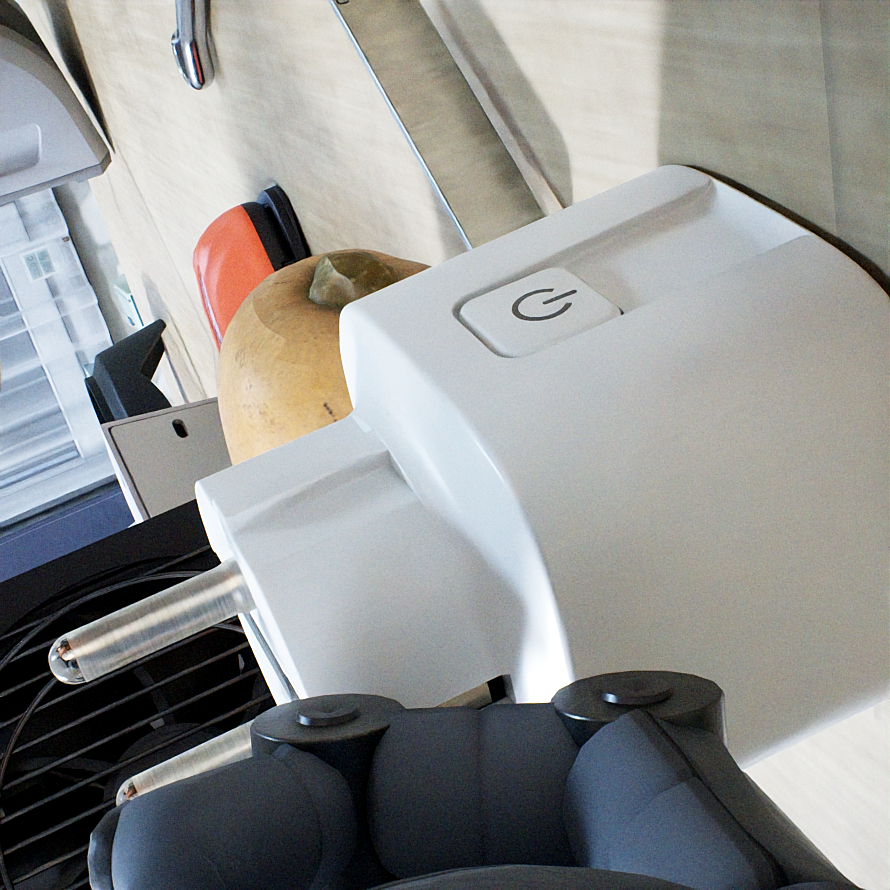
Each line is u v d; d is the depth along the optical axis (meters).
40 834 0.353
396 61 0.208
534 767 0.107
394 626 0.132
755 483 0.130
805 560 0.136
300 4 0.278
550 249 0.151
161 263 0.629
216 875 0.098
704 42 0.150
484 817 0.107
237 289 0.355
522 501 0.125
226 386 0.230
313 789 0.106
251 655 0.402
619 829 0.093
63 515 2.862
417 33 0.211
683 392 0.130
